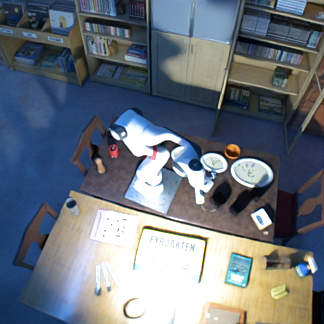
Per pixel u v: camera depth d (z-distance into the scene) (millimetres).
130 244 1775
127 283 1618
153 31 2906
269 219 1870
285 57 2786
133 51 3315
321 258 2372
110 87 3726
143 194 2016
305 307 1520
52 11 3188
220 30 2694
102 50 3381
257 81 3115
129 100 3592
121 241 1786
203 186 1501
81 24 3131
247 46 2827
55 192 2763
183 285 1620
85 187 2047
